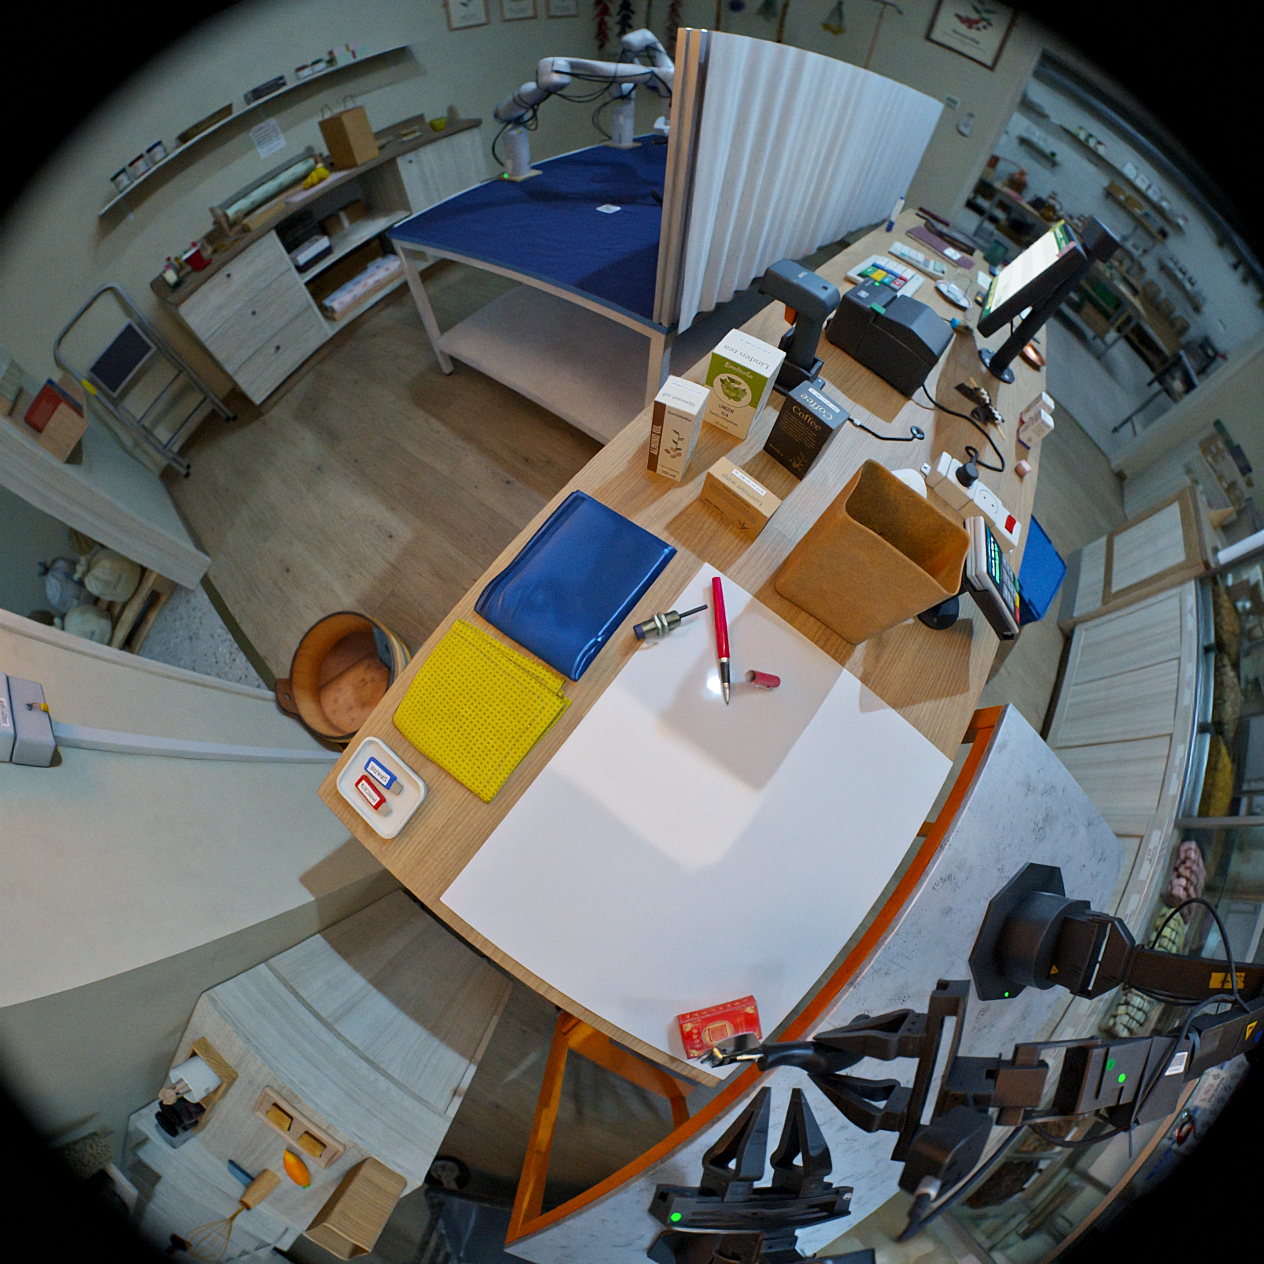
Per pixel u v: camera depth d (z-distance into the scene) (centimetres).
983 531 38.1
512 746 46.9
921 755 47.4
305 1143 29.4
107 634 123.6
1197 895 38.5
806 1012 40.8
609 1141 102.5
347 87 71.1
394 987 75.2
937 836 44.6
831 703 48.7
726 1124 33.5
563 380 142.2
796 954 42.1
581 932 42.8
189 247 86.1
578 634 48.7
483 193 101.0
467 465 159.7
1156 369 240.7
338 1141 31.5
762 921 43.2
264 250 101.7
